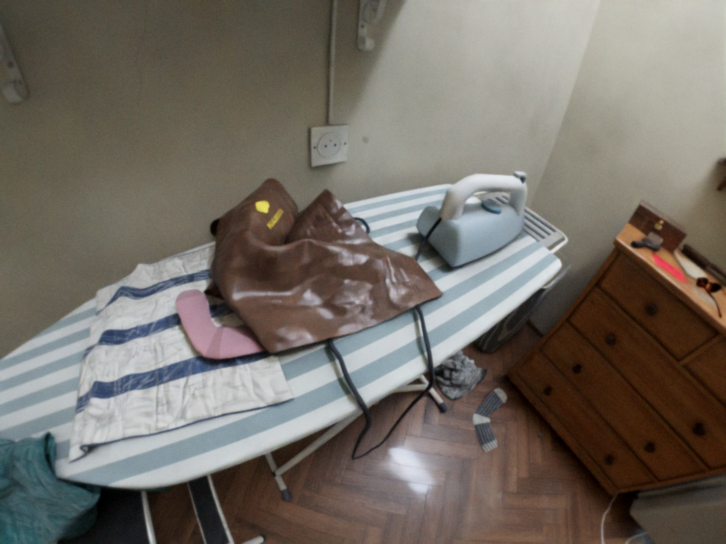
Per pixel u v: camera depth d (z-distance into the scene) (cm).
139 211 37.6
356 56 40.3
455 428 100.2
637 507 54.2
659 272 46.5
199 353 28.9
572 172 95.6
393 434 98.5
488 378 118.4
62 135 22.7
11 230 23.5
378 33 38.6
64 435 17.3
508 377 113.3
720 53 30.2
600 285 65.7
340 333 32.3
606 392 67.8
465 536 65.9
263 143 43.8
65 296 35.5
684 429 42.0
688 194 54.2
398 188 68.8
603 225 89.9
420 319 34.0
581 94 76.9
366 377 29.0
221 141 39.2
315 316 32.7
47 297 32.9
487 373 120.5
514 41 51.8
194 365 27.6
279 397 26.3
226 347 28.2
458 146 69.5
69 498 14.4
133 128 29.2
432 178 72.8
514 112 71.4
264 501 73.6
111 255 38.3
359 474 85.4
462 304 37.8
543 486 76.7
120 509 35.3
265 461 85.5
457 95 57.1
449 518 71.7
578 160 90.8
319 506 74.8
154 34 22.6
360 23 35.6
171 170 37.1
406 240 48.3
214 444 21.4
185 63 27.7
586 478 75.6
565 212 105.8
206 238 49.3
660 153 58.9
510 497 75.4
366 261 36.2
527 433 95.8
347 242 45.5
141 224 39.2
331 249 34.9
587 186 91.3
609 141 75.1
